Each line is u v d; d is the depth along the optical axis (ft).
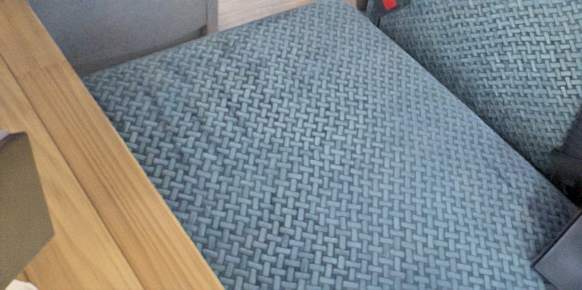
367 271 2.322
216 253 2.241
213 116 2.720
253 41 3.121
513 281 2.428
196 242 2.255
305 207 2.488
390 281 2.311
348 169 2.671
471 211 2.635
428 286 2.330
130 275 1.215
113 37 4.818
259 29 3.200
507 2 3.055
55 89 1.505
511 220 2.649
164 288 1.212
